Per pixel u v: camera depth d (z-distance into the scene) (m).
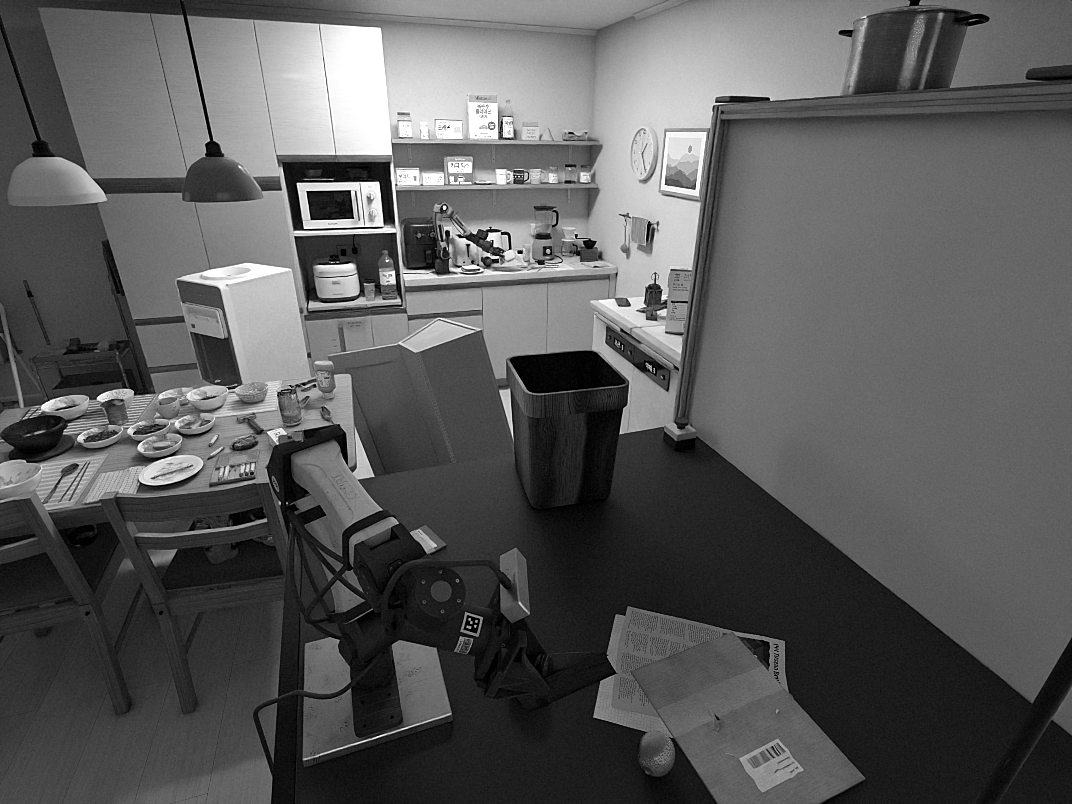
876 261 1.051
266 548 1.825
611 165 3.840
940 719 0.869
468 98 3.548
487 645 0.662
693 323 1.585
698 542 1.246
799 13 2.165
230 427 1.971
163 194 2.940
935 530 1.013
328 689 0.883
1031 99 0.768
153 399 2.163
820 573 1.161
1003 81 1.534
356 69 2.981
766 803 0.752
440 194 3.920
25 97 1.447
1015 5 1.483
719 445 1.592
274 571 1.742
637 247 3.635
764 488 1.436
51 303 3.463
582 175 4.015
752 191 1.331
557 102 3.911
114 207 2.896
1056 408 0.810
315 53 2.896
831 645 0.995
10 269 3.327
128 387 3.467
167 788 1.573
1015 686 0.916
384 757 0.806
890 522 1.099
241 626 2.097
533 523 1.299
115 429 1.900
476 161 3.905
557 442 1.262
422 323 3.671
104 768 1.619
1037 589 0.866
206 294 2.355
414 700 0.868
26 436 1.712
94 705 1.797
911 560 1.067
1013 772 0.604
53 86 3.052
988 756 0.816
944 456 0.978
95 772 1.608
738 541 1.250
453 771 0.789
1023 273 0.827
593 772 0.791
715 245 1.488
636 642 0.995
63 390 3.364
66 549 1.560
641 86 3.340
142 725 1.740
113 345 3.417
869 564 1.160
